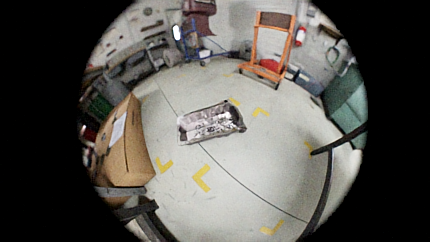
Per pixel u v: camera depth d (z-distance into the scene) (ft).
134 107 1.872
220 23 4.116
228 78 3.222
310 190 0.672
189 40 2.982
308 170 0.979
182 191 1.000
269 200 0.835
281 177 1.066
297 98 2.490
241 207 0.831
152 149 1.459
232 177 1.191
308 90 2.868
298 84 3.212
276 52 3.566
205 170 1.275
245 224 0.593
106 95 1.125
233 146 1.552
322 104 2.335
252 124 1.841
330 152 0.590
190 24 2.397
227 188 1.074
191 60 6.079
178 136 1.354
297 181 0.919
